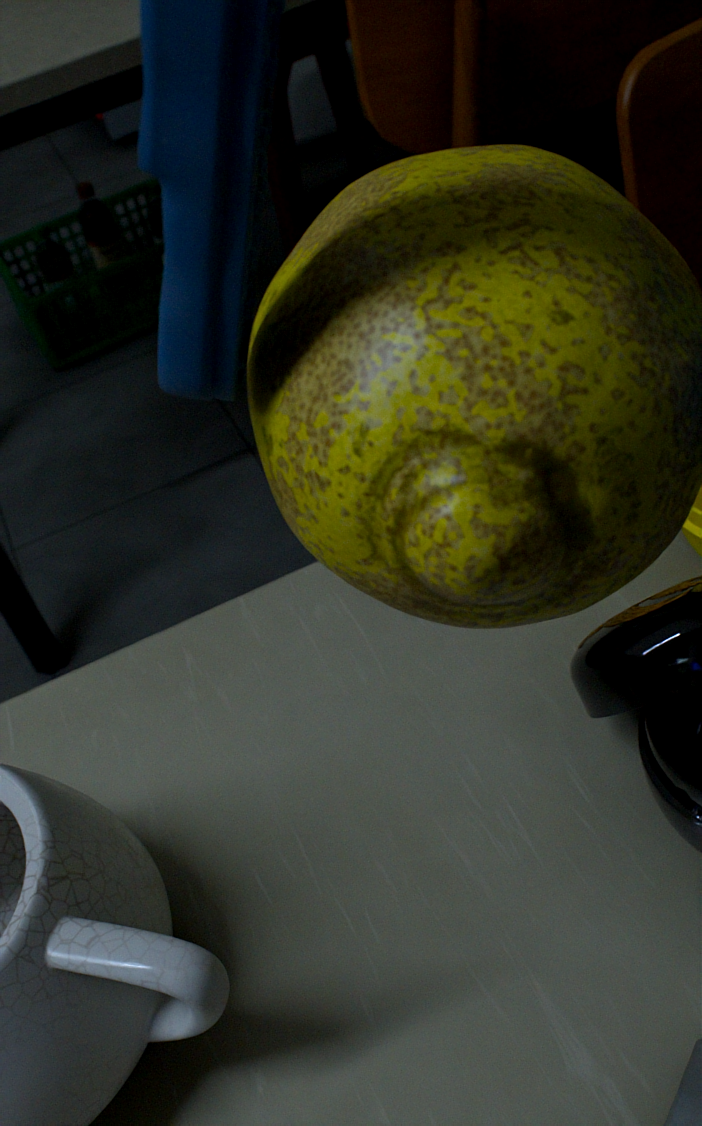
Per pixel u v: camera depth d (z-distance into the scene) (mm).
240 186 142
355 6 946
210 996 306
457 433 152
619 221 165
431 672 455
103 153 2848
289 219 2077
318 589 502
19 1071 309
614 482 157
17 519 1843
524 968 361
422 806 411
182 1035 328
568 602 171
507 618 173
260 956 383
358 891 392
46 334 2088
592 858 383
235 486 1786
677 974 349
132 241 2358
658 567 469
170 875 413
